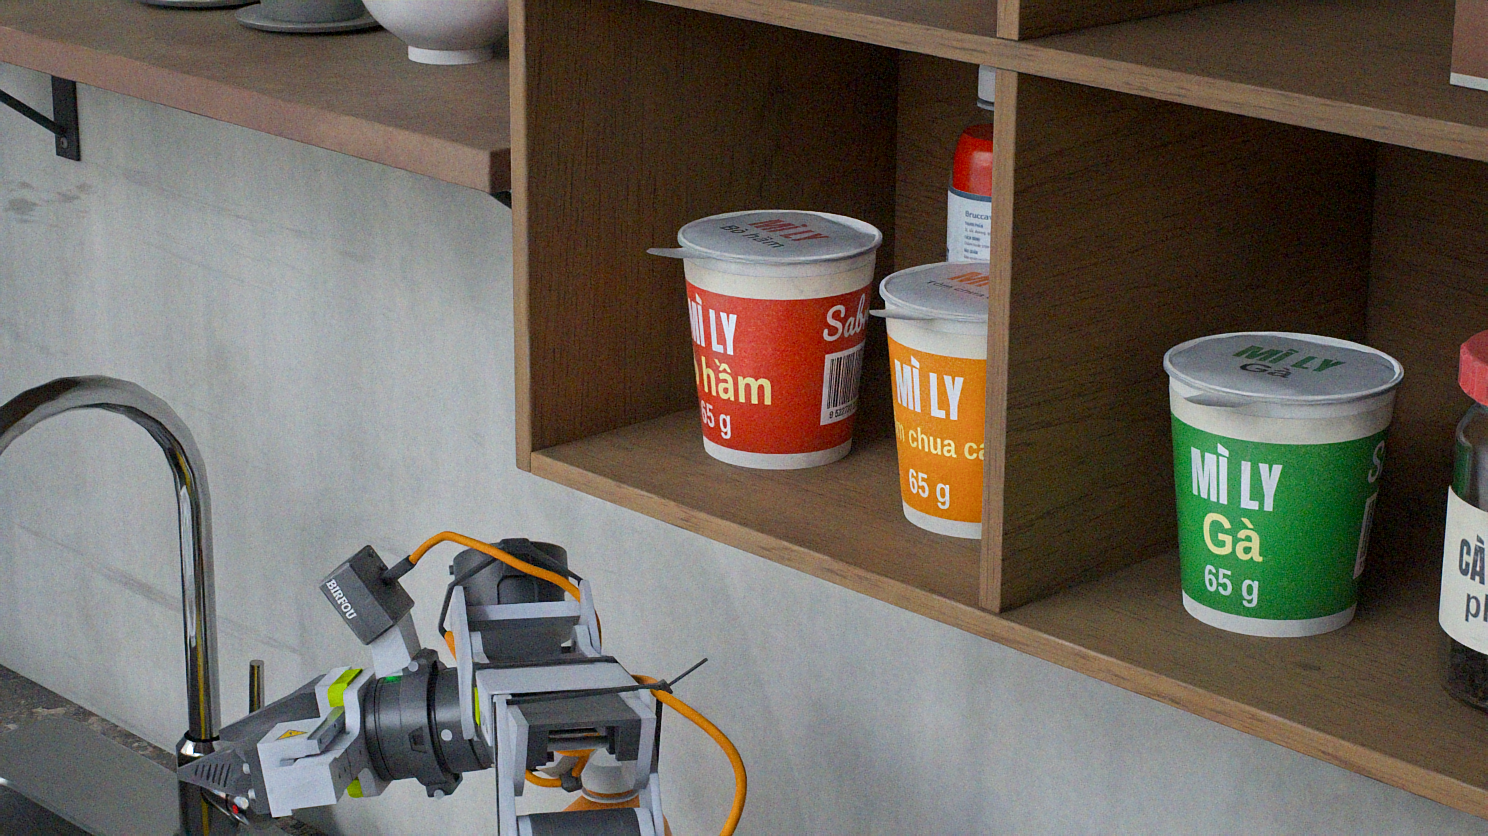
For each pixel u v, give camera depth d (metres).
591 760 1.750
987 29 1.269
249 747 1.629
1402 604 1.331
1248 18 1.297
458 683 1.658
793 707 1.818
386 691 1.667
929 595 1.340
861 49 1.624
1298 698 1.231
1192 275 1.358
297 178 2.074
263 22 1.824
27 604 2.462
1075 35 1.258
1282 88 1.157
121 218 2.245
